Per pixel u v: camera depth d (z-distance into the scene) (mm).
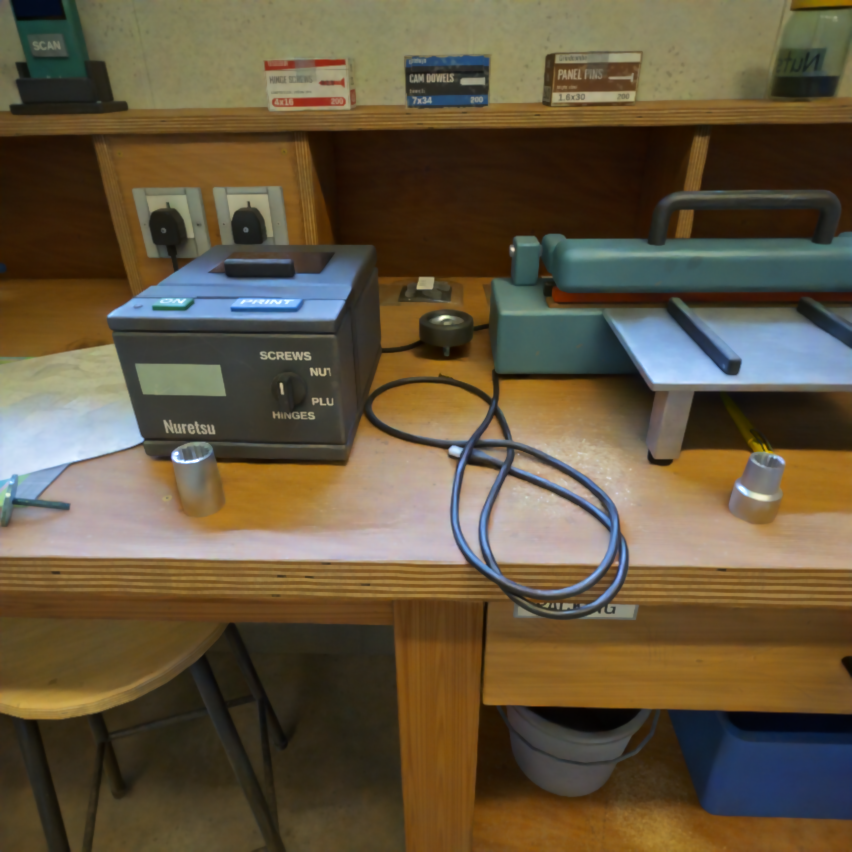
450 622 468
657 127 813
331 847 1073
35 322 807
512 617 460
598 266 559
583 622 460
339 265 550
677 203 543
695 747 900
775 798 846
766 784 826
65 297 898
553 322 593
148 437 494
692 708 505
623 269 560
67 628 718
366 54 823
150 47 829
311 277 519
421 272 953
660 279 563
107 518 444
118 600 485
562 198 890
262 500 459
